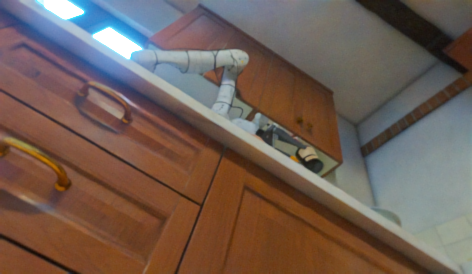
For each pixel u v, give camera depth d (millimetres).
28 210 325
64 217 340
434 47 1718
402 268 591
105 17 1746
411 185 1584
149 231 384
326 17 2000
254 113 1227
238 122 925
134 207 398
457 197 1323
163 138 507
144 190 416
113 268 328
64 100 456
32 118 405
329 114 1553
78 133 427
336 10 1956
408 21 1736
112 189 397
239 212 486
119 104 518
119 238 360
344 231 578
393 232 599
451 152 1481
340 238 558
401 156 1774
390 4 1718
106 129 457
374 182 1857
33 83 448
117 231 362
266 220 495
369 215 597
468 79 1632
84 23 1596
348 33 2023
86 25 1593
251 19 2153
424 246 621
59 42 541
